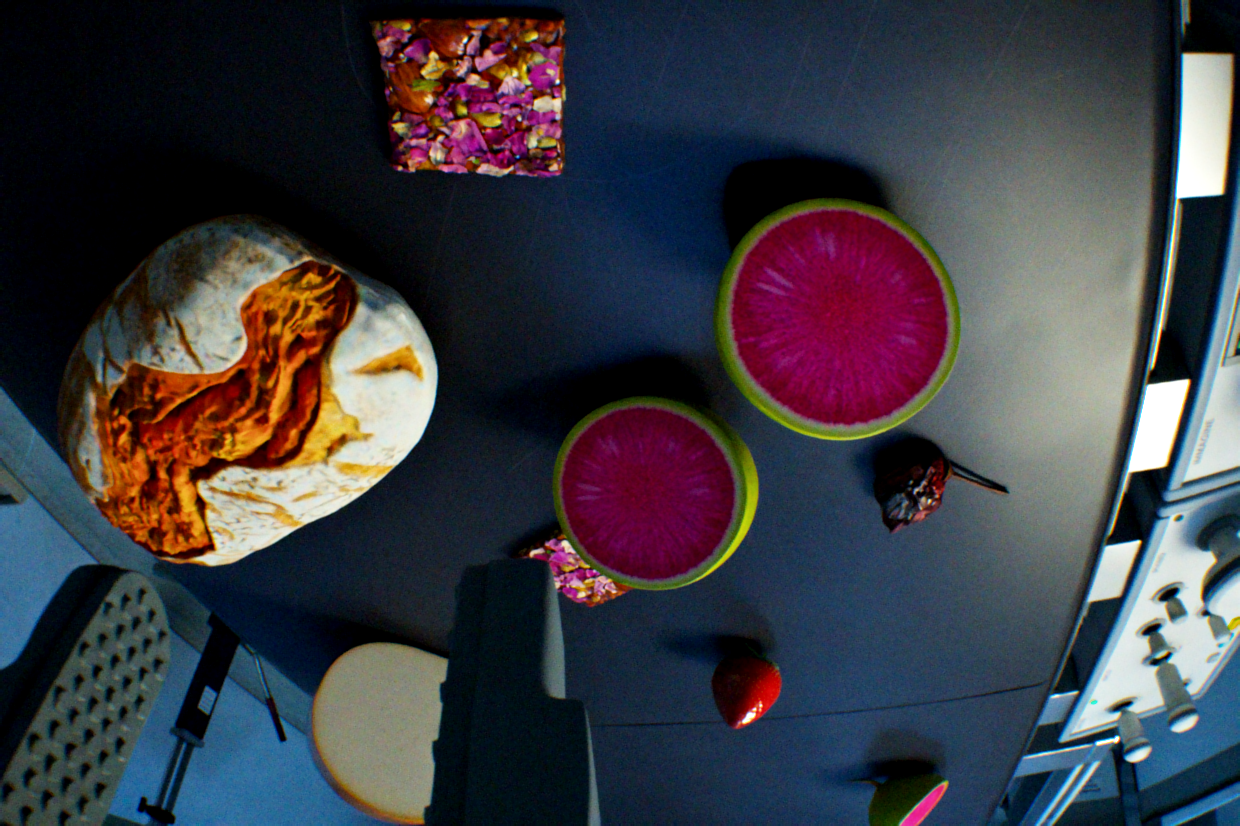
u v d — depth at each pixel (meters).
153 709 2.293
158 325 0.251
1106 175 0.238
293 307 0.260
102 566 0.094
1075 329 0.288
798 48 0.224
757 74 0.232
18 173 0.270
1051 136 0.232
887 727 0.561
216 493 0.297
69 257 0.304
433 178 0.269
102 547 2.229
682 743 0.603
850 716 0.547
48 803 0.064
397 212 0.281
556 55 0.226
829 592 0.429
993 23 0.207
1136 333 0.287
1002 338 0.295
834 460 0.353
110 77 0.240
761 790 0.683
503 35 0.223
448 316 0.314
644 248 0.284
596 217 0.276
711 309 0.301
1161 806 1.254
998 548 0.390
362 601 0.485
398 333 0.278
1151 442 0.418
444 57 0.229
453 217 0.281
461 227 0.284
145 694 0.093
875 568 0.409
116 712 0.085
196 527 0.320
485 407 0.349
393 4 0.222
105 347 0.267
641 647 0.489
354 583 0.470
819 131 0.244
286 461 0.285
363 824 3.277
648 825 0.797
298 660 0.572
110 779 0.079
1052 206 0.251
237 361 0.259
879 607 0.437
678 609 0.452
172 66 0.238
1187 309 0.374
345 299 0.267
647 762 0.643
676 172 0.261
